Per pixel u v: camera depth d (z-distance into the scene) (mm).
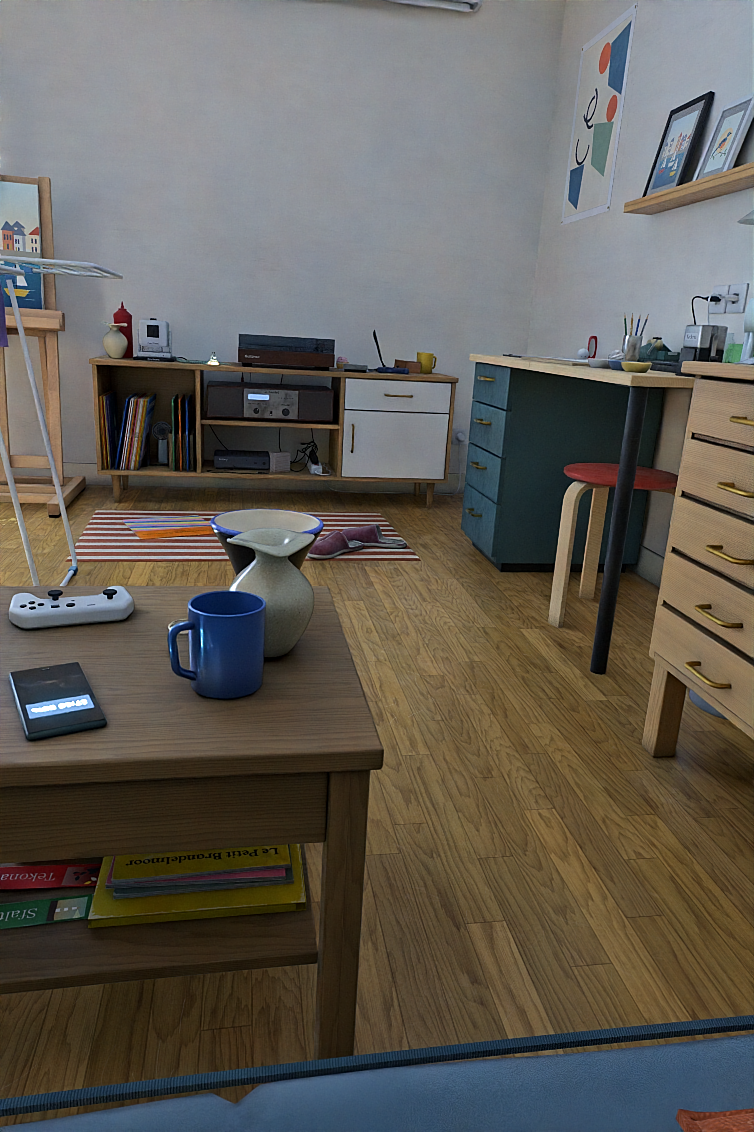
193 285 3693
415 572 2761
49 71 3363
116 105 3438
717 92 2474
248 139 3560
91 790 733
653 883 1236
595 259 3287
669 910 1180
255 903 911
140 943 861
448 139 3703
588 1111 395
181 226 3614
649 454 2768
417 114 3650
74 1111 837
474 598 2523
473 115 3693
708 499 1389
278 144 3586
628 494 1869
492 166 3770
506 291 3950
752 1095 410
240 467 3656
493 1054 433
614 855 1297
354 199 3706
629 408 1824
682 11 2677
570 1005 1002
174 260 3649
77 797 733
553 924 1136
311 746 749
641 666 2066
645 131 2901
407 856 1262
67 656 914
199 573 2610
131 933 874
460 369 4022
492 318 3976
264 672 902
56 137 3434
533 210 3861
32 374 2382
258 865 947
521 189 3823
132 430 3446
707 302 2506
